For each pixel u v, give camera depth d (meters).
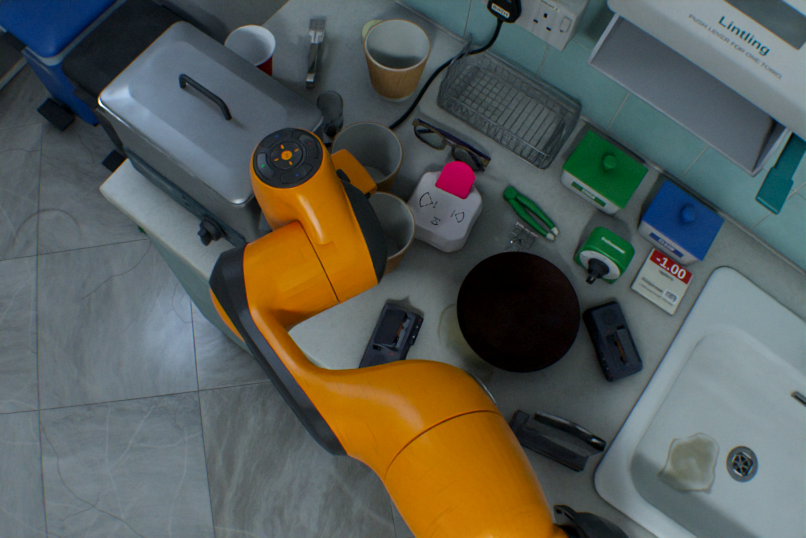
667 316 1.075
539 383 1.027
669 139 1.095
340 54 1.208
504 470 0.505
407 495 0.518
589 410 1.016
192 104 0.910
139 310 1.925
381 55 1.166
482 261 1.033
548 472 0.982
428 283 1.071
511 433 0.547
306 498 1.778
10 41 1.737
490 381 1.024
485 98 1.183
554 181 1.145
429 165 1.141
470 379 0.576
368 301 1.056
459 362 1.031
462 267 1.083
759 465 1.123
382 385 0.569
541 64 1.155
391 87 1.123
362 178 0.845
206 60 0.935
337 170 0.839
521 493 0.496
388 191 1.082
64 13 1.745
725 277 1.094
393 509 1.782
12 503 1.711
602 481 0.972
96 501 1.734
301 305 0.700
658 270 1.093
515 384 1.024
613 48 0.847
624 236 1.118
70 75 1.696
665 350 1.055
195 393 1.855
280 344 0.639
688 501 1.096
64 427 1.796
